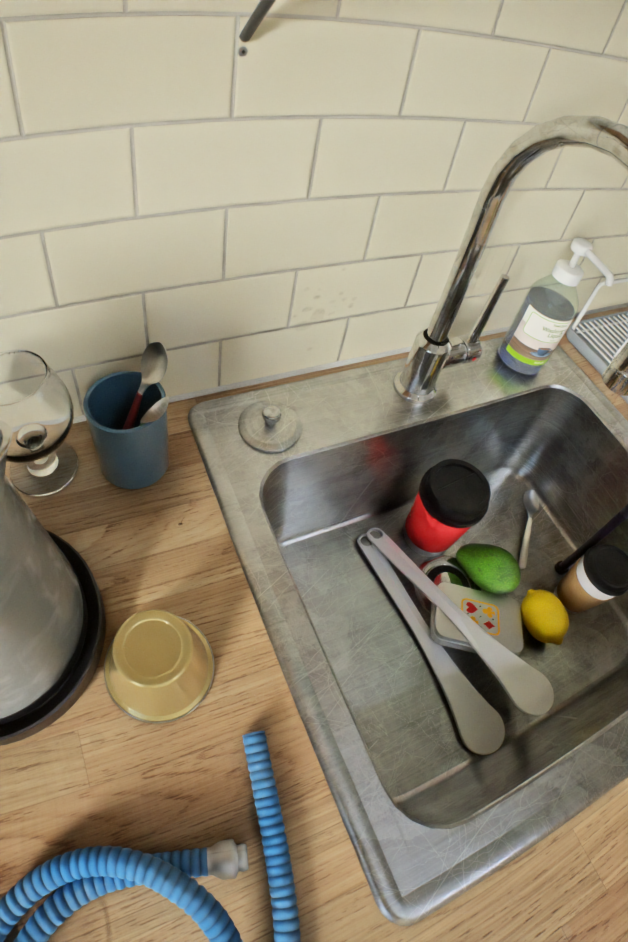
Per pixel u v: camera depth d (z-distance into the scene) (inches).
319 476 23.00
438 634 22.24
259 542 18.55
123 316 18.45
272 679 15.49
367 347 25.11
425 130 17.15
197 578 17.49
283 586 17.53
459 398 24.44
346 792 13.31
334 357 24.73
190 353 21.07
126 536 18.22
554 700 21.53
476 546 25.13
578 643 23.45
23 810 12.20
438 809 15.25
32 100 12.13
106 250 16.26
